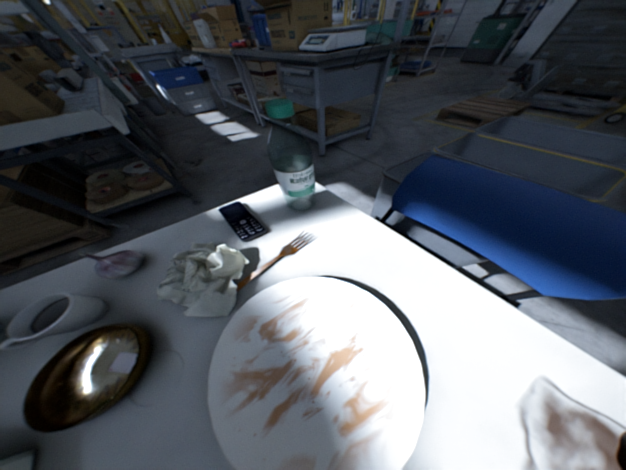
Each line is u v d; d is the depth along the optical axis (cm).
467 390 17.5
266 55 138.0
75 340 20.9
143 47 242.2
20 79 76.3
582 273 28.8
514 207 31.5
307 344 20.5
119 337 22.4
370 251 28.4
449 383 17.9
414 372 17.1
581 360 18.4
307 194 30.1
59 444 16.9
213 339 21.8
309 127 179.6
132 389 19.2
